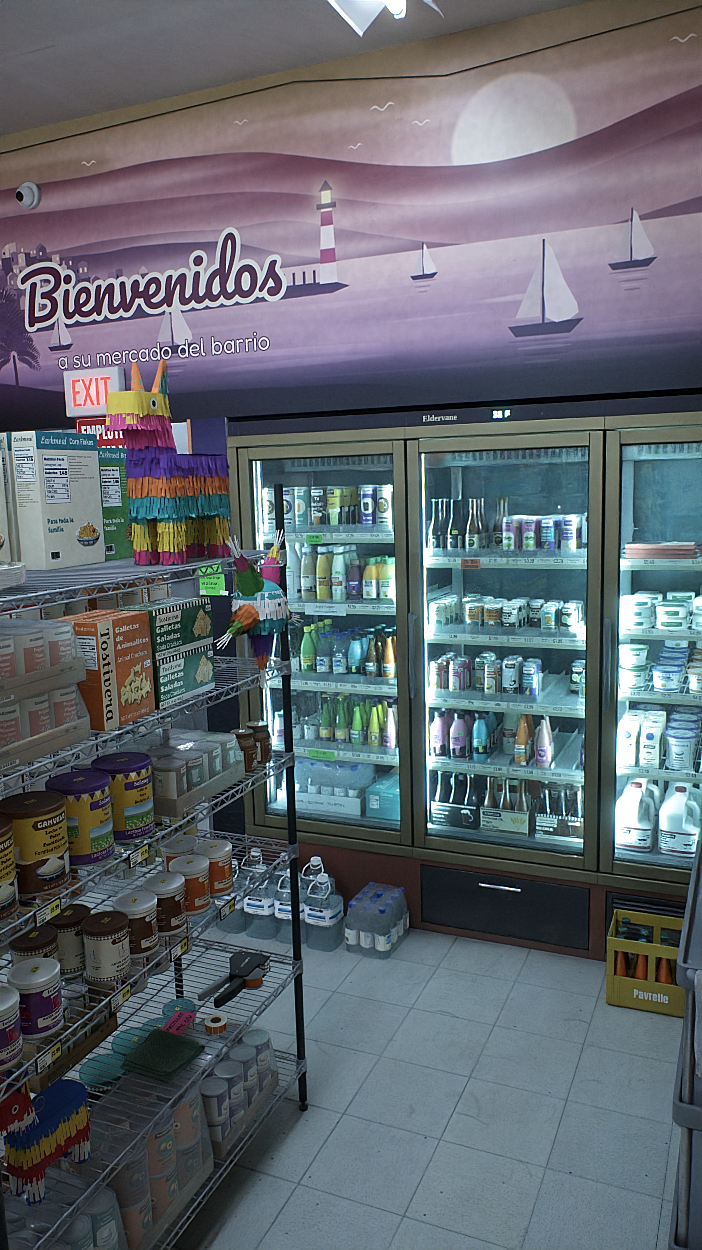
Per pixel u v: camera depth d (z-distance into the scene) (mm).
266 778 2499
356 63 3456
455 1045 3124
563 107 3196
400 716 3807
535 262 3314
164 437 2096
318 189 3591
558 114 3206
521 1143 2656
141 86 3671
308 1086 2934
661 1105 2798
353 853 4003
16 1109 1781
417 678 3750
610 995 3321
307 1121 2773
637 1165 2558
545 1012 3300
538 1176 2529
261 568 2226
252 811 4168
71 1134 1900
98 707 1891
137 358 4037
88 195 4005
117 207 3958
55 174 4055
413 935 3886
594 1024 3220
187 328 3916
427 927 3917
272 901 3863
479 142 3325
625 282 3206
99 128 3917
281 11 3119
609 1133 2686
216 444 3948
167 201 3858
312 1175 2557
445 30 3285
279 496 2523
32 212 4134
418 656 3733
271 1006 3389
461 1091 2889
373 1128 2735
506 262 3354
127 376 4072
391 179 3472
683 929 2095
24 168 4114
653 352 3206
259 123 3644
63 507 2145
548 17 3170
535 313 3342
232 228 3761
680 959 1966
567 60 3168
